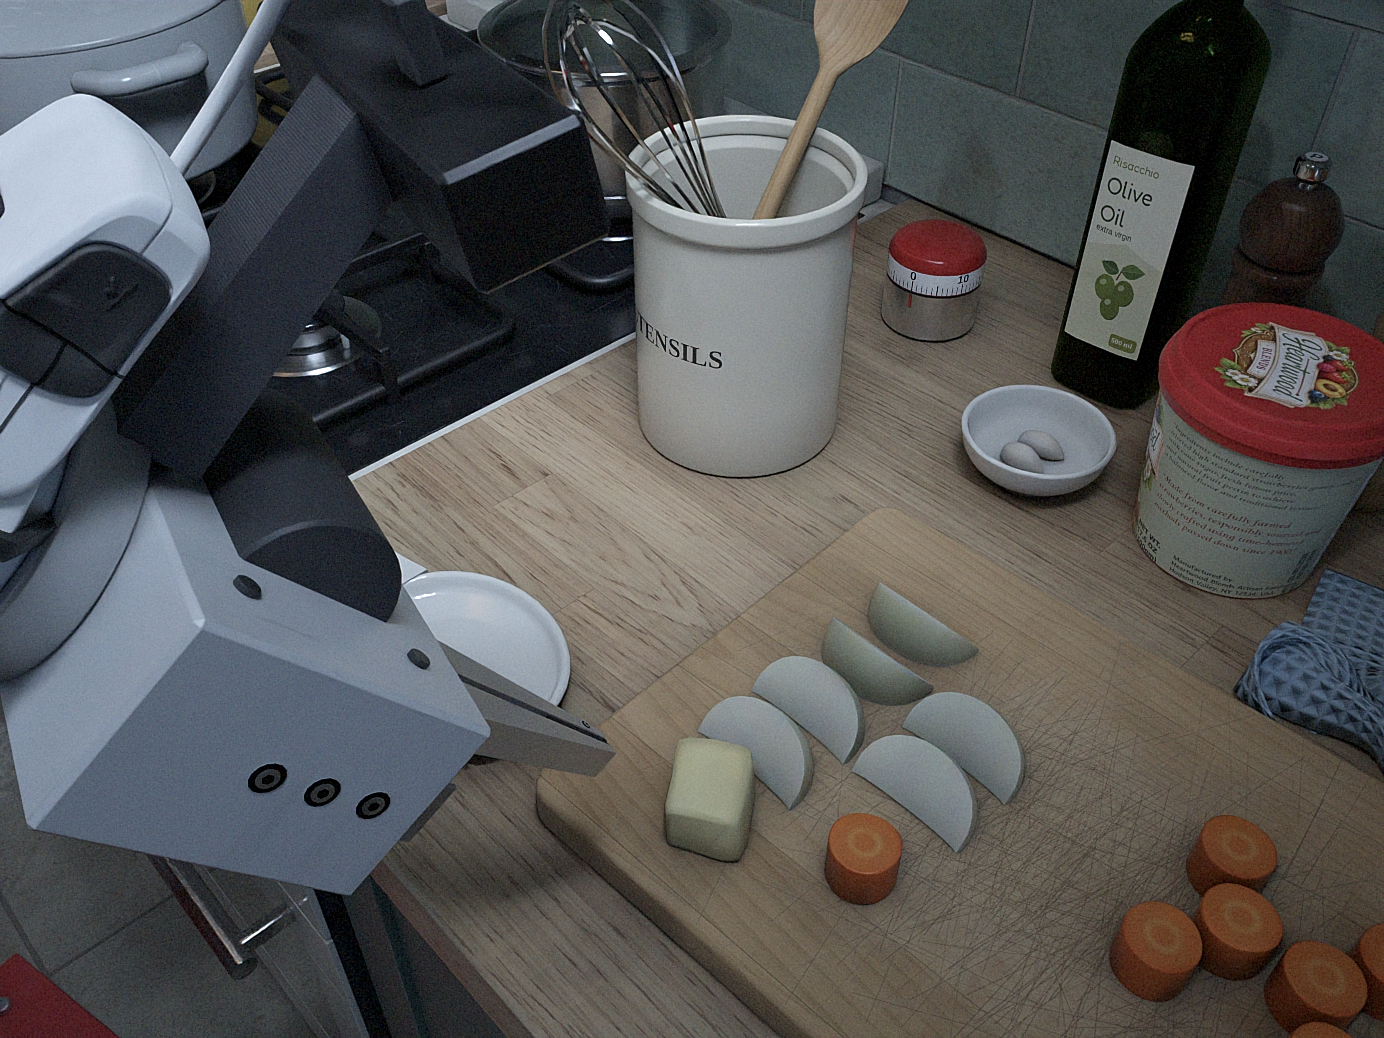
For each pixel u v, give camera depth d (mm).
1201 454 571
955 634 544
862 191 603
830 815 492
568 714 422
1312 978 418
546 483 681
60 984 1413
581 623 601
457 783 529
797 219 578
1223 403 550
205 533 266
